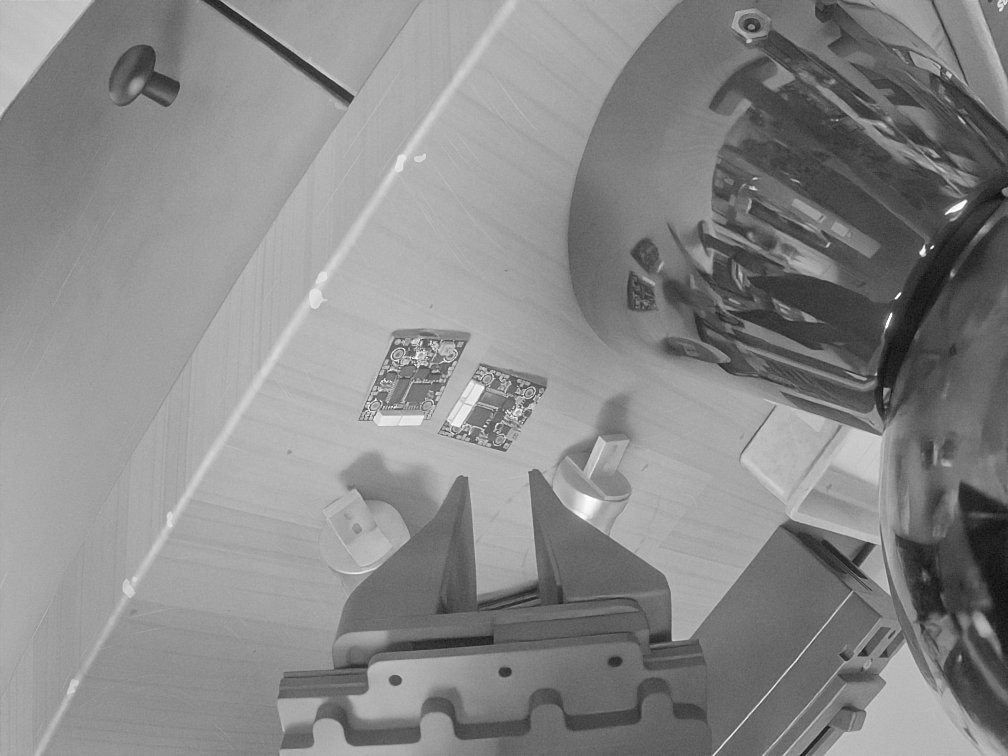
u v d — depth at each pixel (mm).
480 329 345
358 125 308
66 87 512
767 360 315
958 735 579
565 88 308
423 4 305
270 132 369
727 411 455
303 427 326
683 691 193
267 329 309
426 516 382
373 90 308
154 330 383
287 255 313
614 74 315
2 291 492
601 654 190
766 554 547
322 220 306
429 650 193
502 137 306
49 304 450
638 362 390
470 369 352
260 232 355
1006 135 289
